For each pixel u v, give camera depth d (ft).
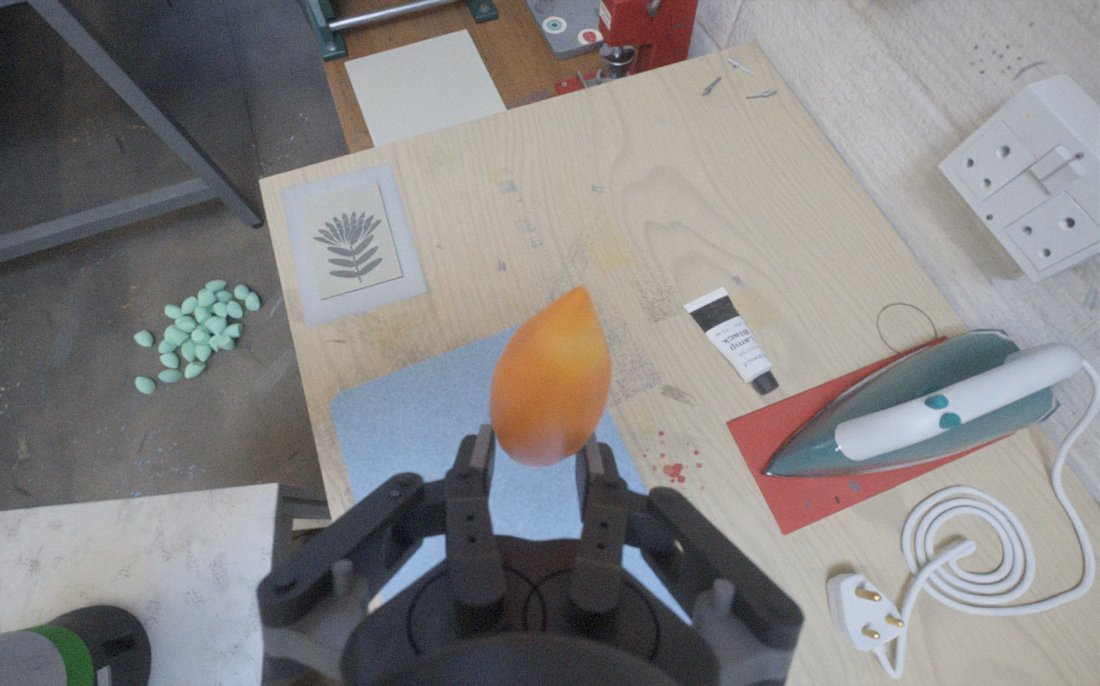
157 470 4.444
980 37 1.542
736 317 1.824
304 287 1.902
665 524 0.496
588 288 1.917
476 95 2.945
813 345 1.843
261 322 4.972
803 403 1.749
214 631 1.873
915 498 1.649
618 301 1.899
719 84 2.308
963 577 1.550
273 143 5.788
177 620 1.885
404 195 2.064
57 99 5.991
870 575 1.564
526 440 0.516
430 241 1.985
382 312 1.871
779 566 1.570
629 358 1.816
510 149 2.157
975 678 1.467
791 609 0.387
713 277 1.941
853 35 1.952
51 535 1.987
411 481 0.513
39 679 1.474
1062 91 1.340
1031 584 1.560
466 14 3.211
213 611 1.897
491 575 0.366
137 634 1.832
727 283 1.932
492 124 2.206
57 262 5.191
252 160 5.696
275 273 5.173
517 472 1.651
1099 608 1.537
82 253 5.233
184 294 5.074
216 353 4.849
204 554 1.968
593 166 2.129
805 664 1.475
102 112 5.927
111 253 5.237
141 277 5.139
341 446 1.676
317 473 4.451
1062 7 1.339
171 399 4.679
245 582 1.934
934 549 1.593
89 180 5.570
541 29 3.073
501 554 0.427
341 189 2.069
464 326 1.854
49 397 4.673
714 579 0.429
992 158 1.487
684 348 1.832
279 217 2.018
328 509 2.538
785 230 2.023
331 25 2.979
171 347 4.766
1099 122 1.302
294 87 6.104
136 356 4.829
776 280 1.939
